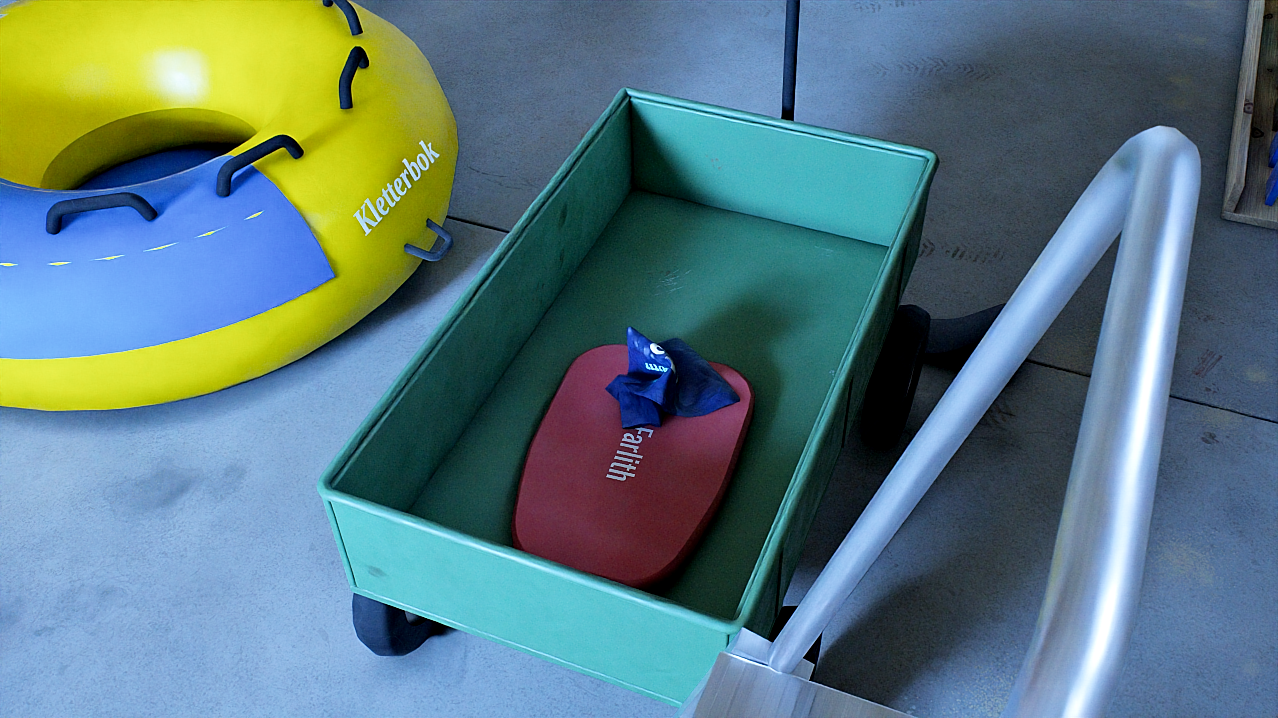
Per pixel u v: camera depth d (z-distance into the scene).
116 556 1.961
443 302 2.385
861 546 0.769
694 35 3.100
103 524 2.008
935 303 2.353
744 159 2.025
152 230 1.964
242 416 2.176
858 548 0.772
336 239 2.075
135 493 2.054
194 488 2.059
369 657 1.816
